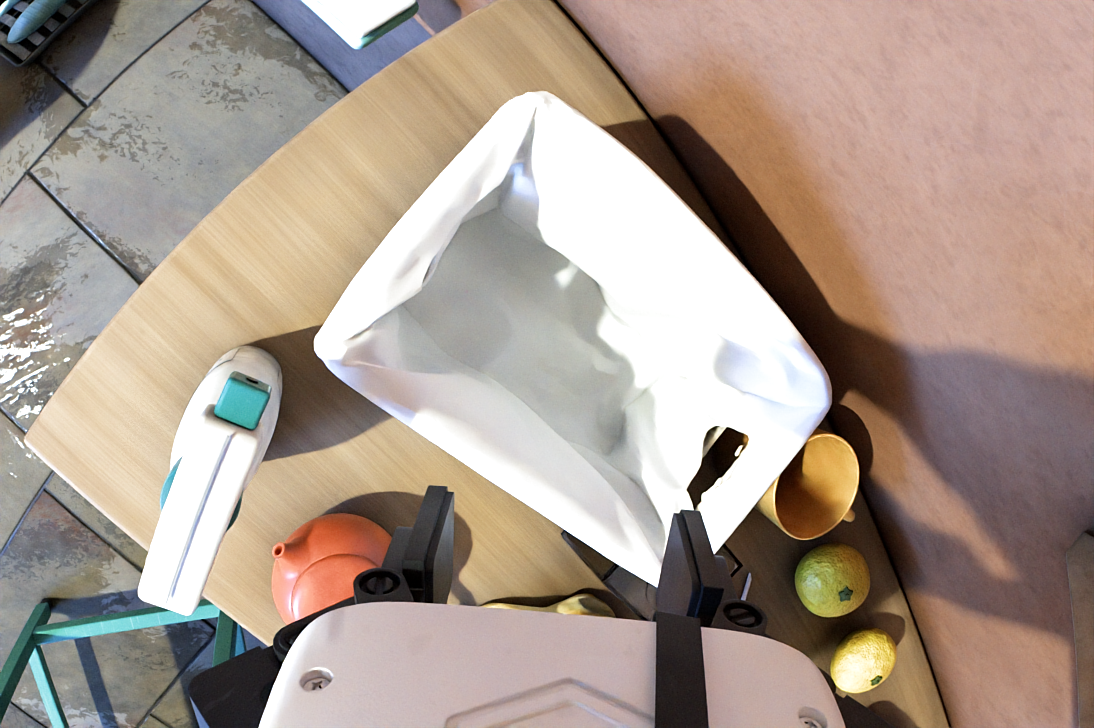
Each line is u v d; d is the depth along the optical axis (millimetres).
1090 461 280
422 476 455
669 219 284
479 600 518
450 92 329
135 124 729
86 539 1054
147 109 722
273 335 375
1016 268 233
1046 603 424
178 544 217
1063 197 173
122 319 332
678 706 108
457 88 329
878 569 649
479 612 126
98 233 806
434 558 162
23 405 891
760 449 375
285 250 351
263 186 324
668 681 113
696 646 122
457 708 107
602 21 308
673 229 290
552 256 387
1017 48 126
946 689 786
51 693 1029
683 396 415
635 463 408
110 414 358
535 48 326
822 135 271
